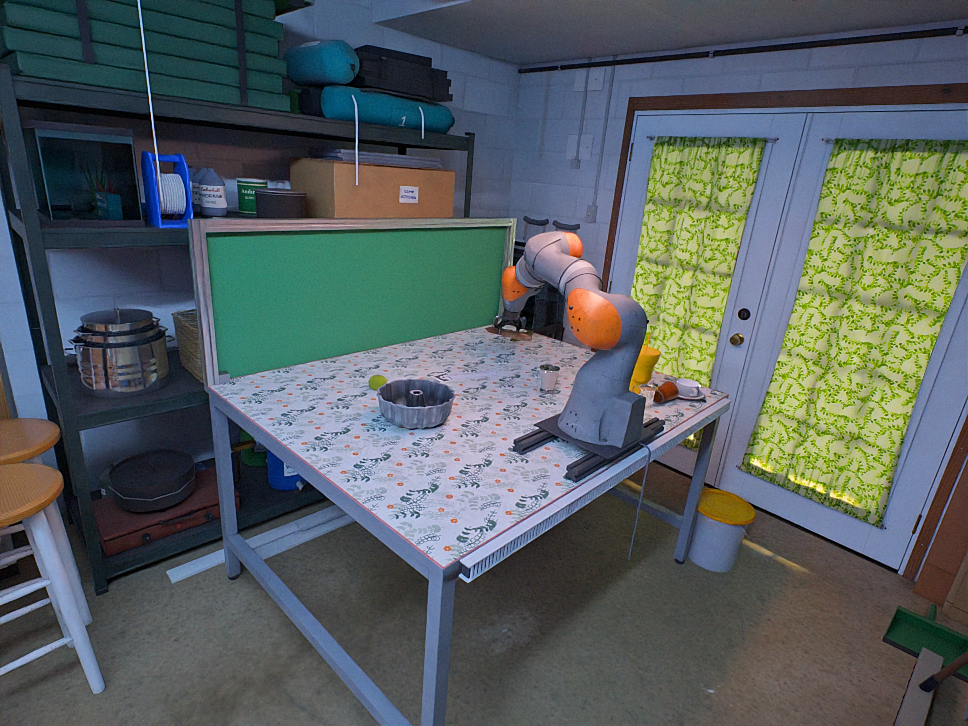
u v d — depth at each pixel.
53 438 1.812
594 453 1.637
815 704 1.926
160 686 1.801
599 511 2.938
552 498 1.463
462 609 2.211
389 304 2.515
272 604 2.161
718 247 2.972
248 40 1.960
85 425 1.943
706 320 3.089
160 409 2.101
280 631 2.042
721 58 2.802
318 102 2.384
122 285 2.482
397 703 1.806
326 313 2.288
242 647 1.964
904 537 2.601
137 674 1.835
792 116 2.627
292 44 2.681
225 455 2.083
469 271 2.833
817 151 2.579
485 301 2.989
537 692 1.884
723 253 2.954
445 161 3.511
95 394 2.044
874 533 2.688
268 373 2.141
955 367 2.356
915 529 2.554
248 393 1.950
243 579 2.275
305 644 1.996
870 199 2.459
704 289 3.066
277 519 2.665
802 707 1.911
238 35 1.913
